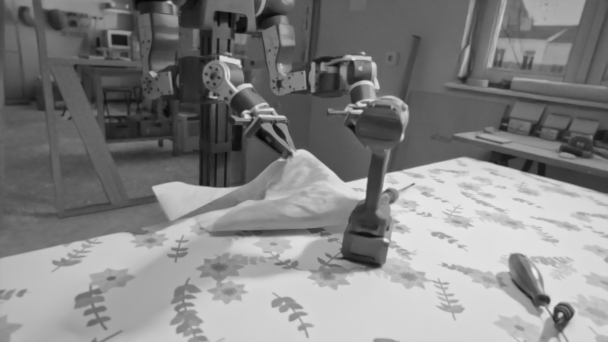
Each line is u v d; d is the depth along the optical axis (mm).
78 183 2821
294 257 551
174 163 3465
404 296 485
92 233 2146
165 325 399
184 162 3519
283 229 633
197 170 3336
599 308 499
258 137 674
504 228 718
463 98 2203
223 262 523
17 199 2478
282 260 541
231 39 947
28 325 384
